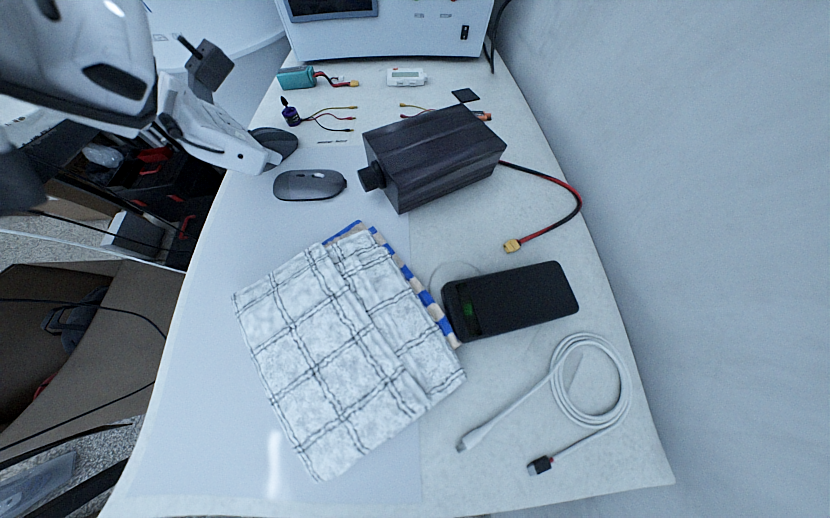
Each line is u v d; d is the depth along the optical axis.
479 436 0.163
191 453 0.155
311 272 0.199
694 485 0.154
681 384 0.163
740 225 0.130
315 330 0.177
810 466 0.115
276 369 0.163
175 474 0.148
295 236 0.247
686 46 0.152
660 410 0.178
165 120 0.147
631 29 0.190
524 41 0.380
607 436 0.167
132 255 0.936
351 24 0.352
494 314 0.193
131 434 0.691
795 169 0.113
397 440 0.168
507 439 0.169
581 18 0.246
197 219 0.837
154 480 0.146
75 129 0.402
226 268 0.229
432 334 0.186
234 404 0.174
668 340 0.176
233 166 0.193
